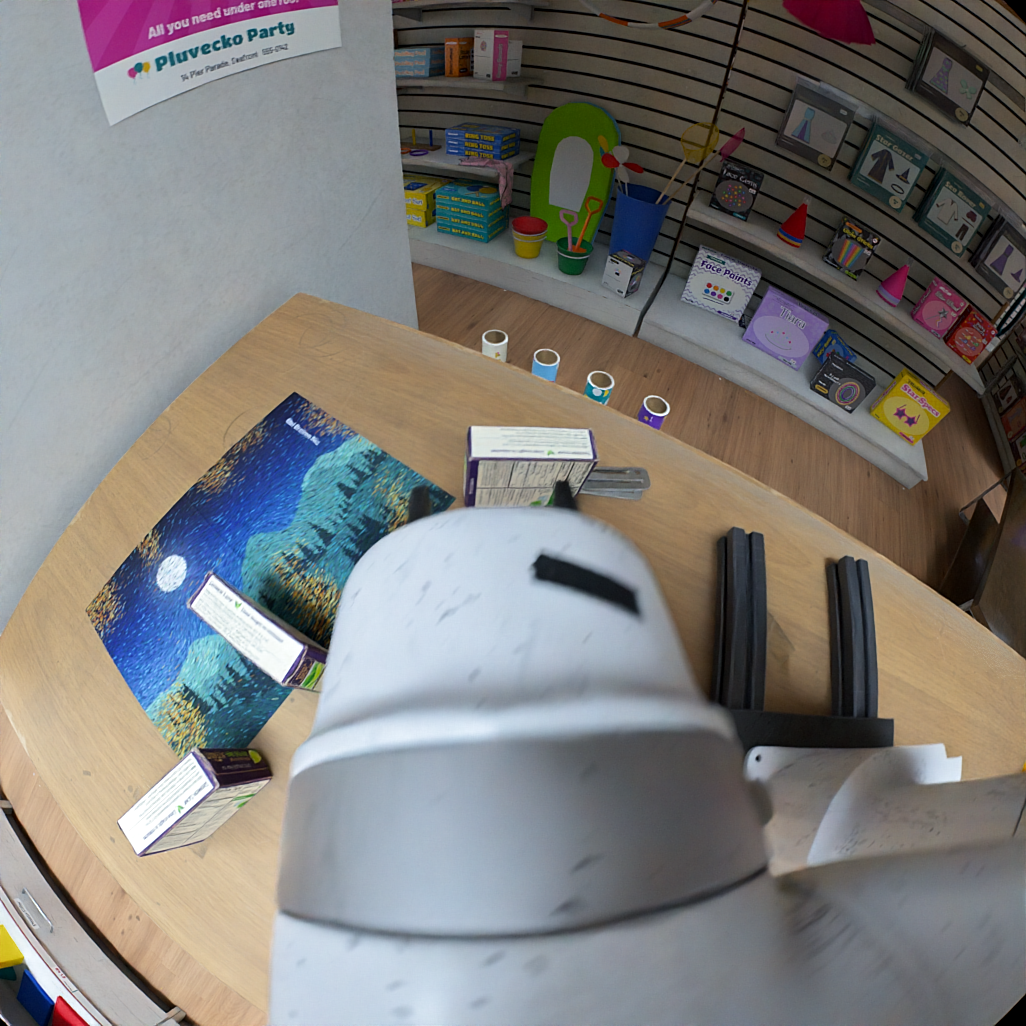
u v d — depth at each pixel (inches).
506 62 46.64
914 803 4.28
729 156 51.61
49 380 9.89
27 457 10.01
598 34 42.58
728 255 61.25
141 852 5.49
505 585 2.81
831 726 8.88
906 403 54.33
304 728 9.90
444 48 49.65
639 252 67.28
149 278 12.05
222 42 7.74
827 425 62.59
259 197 14.48
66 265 8.51
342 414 14.98
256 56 9.35
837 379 57.53
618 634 2.64
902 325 45.27
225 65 8.66
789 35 28.57
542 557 3.01
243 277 16.33
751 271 59.88
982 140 20.58
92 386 11.84
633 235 64.34
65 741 8.35
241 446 14.13
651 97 49.05
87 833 7.03
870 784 5.63
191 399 15.28
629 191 63.63
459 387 15.79
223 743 9.39
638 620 2.83
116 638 10.35
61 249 8.00
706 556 12.87
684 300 70.70
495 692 2.19
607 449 14.69
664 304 69.81
